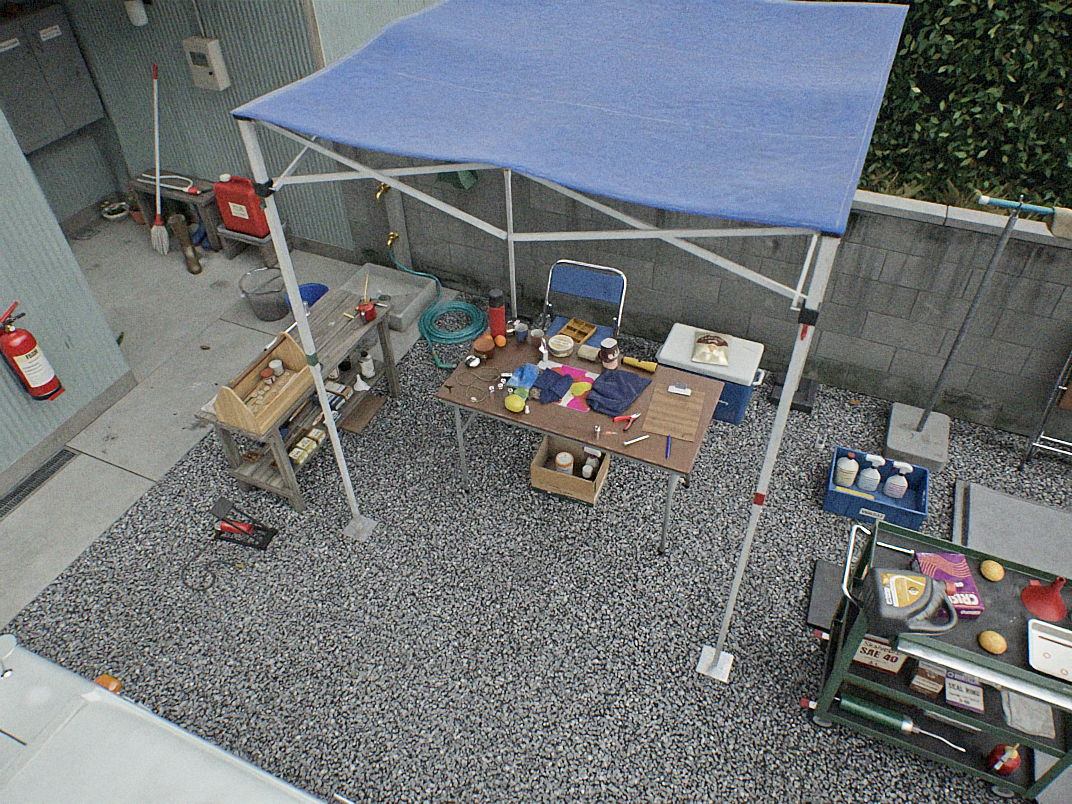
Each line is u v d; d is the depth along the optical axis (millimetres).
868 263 4001
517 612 3497
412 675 3279
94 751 1824
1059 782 2918
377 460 4196
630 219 2138
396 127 2459
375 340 4896
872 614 2434
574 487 3859
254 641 3411
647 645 3370
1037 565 3552
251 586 3618
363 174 2438
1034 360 3959
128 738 1845
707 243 4316
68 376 4236
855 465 3916
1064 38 5292
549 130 2403
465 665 3310
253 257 5703
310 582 3629
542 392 3507
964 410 4307
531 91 2695
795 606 3501
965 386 4214
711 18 3186
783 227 1953
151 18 4965
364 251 5494
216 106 5210
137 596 3594
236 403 3395
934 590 2447
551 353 3744
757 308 4447
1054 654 2433
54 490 4069
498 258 5018
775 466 4117
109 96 5586
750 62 2861
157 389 4644
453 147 2304
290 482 3772
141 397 4594
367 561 3712
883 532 2794
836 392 4542
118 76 5414
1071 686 2319
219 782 1761
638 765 2995
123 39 5177
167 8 4856
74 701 1922
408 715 3159
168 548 3785
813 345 4447
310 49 4604
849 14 3111
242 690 3243
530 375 3572
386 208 5149
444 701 3194
